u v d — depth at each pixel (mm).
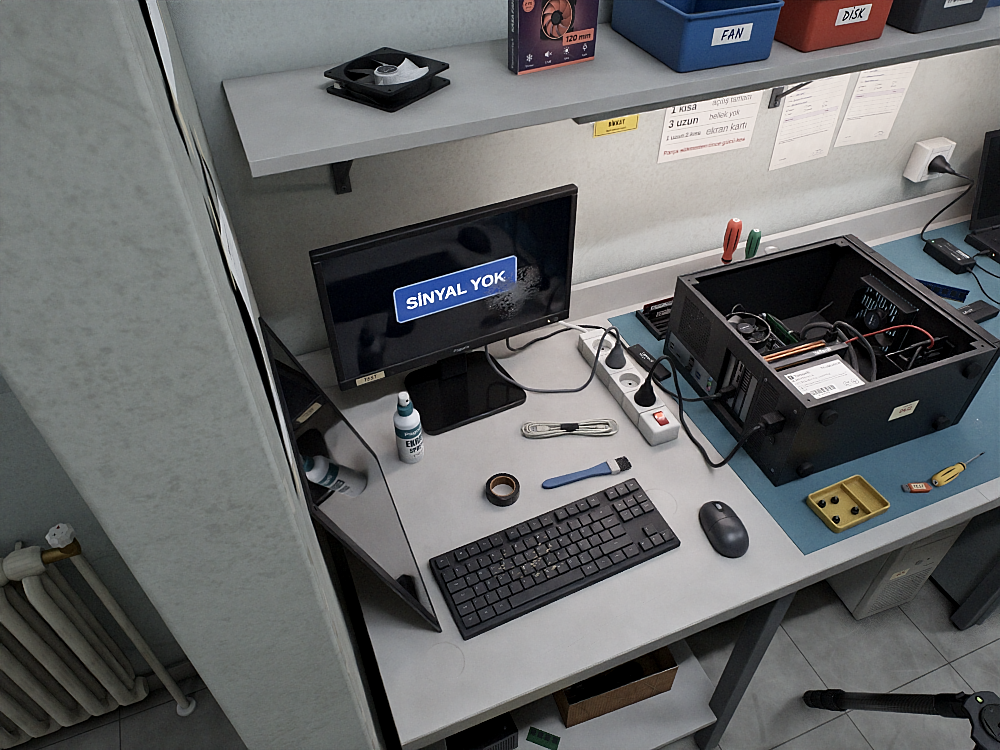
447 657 989
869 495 1174
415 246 1107
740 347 1186
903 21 1097
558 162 1284
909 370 1128
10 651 1408
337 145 839
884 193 1677
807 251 1398
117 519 393
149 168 284
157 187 290
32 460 1265
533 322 1324
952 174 1586
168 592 447
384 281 1122
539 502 1179
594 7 980
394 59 993
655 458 1245
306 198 1148
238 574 461
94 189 281
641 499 1152
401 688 959
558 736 1536
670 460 1241
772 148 1456
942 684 1805
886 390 1117
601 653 991
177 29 933
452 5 1044
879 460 1233
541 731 1542
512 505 1175
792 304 1489
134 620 1638
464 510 1169
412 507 1175
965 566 1876
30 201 275
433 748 1058
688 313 1313
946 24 1106
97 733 1744
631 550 1089
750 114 1377
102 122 267
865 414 1142
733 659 1415
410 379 1380
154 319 326
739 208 1529
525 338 1484
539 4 941
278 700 580
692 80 970
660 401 1289
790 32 1047
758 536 1126
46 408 334
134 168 282
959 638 1893
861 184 1627
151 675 1775
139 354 334
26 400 328
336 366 1183
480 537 1131
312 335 1321
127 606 1599
